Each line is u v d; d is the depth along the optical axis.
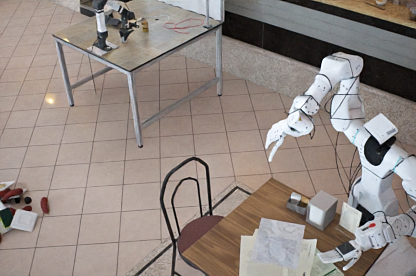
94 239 3.487
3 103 4.980
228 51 5.133
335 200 2.309
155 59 4.004
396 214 2.381
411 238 3.384
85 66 5.537
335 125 2.288
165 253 3.192
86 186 3.937
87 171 4.084
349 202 2.472
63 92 5.105
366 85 4.239
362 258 2.194
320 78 2.141
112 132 4.511
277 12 4.492
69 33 4.409
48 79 5.336
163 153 4.242
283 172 3.995
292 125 2.124
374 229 1.987
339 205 3.673
